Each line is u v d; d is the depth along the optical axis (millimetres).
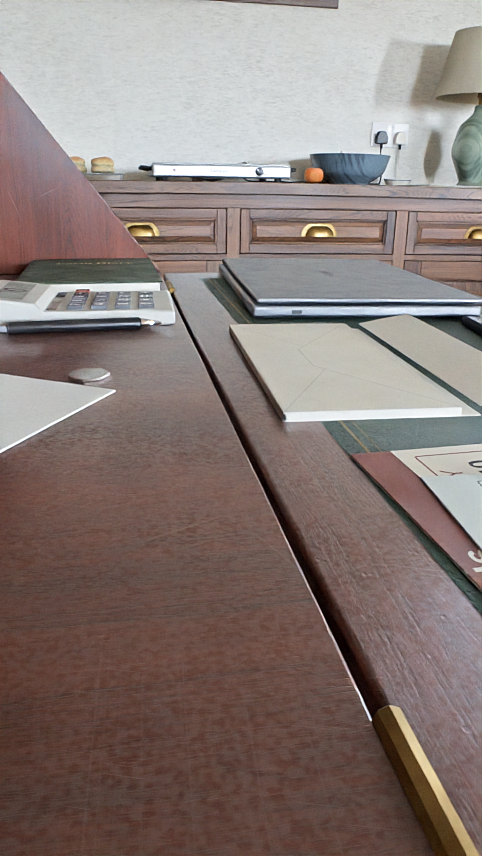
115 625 184
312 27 2229
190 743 145
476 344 520
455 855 117
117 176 2295
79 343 499
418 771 134
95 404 365
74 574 208
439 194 2008
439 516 245
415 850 121
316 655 174
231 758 142
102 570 210
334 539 231
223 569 212
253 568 213
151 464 290
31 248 847
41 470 281
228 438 320
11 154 803
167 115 2252
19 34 2084
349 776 137
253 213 1957
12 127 792
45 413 345
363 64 2301
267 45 2226
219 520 243
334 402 357
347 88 2322
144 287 678
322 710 155
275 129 2330
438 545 226
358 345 484
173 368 437
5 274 853
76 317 552
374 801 132
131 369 433
